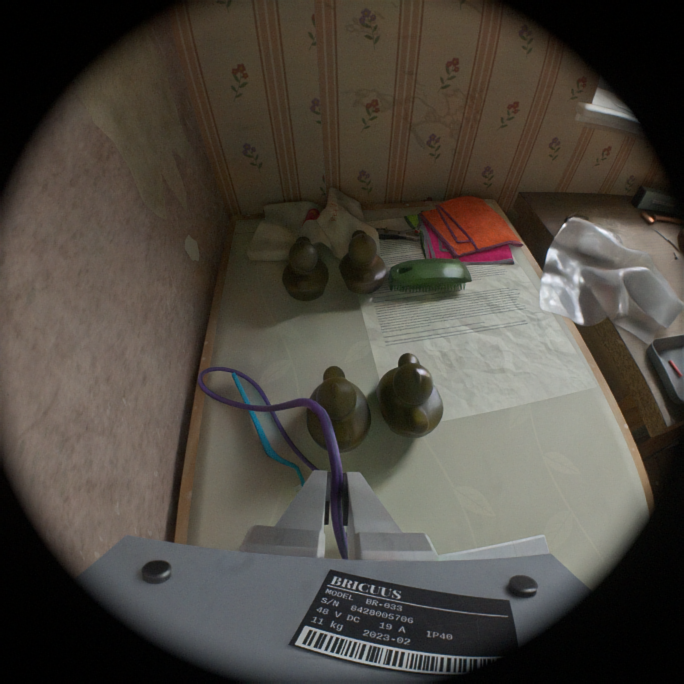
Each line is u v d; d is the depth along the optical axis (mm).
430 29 423
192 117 491
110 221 281
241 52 432
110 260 280
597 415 369
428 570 64
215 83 464
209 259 549
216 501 330
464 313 470
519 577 57
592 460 338
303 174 610
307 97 498
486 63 464
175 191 425
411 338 446
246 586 56
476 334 447
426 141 574
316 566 64
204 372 367
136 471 289
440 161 608
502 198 685
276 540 78
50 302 205
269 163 586
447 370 415
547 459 343
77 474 213
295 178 615
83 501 213
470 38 433
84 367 237
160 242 379
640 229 593
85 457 225
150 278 351
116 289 287
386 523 98
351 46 440
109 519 239
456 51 450
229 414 388
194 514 322
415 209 626
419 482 337
